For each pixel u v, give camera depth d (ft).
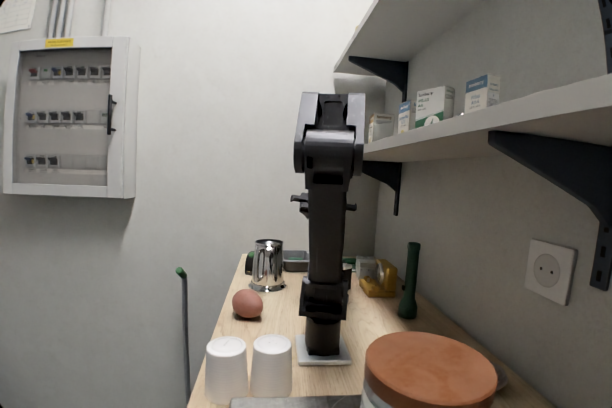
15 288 3.654
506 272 1.743
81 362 3.852
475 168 2.085
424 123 1.924
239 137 3.775
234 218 3.872
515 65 1.692
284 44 3.712
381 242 3.850
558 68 1.387
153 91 3.609
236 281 2.868
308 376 1.543
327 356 1.683
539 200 1.526
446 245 2.412
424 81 2.857
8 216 3.554
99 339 3.848
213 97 3.692
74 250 3.698
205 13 3.572
